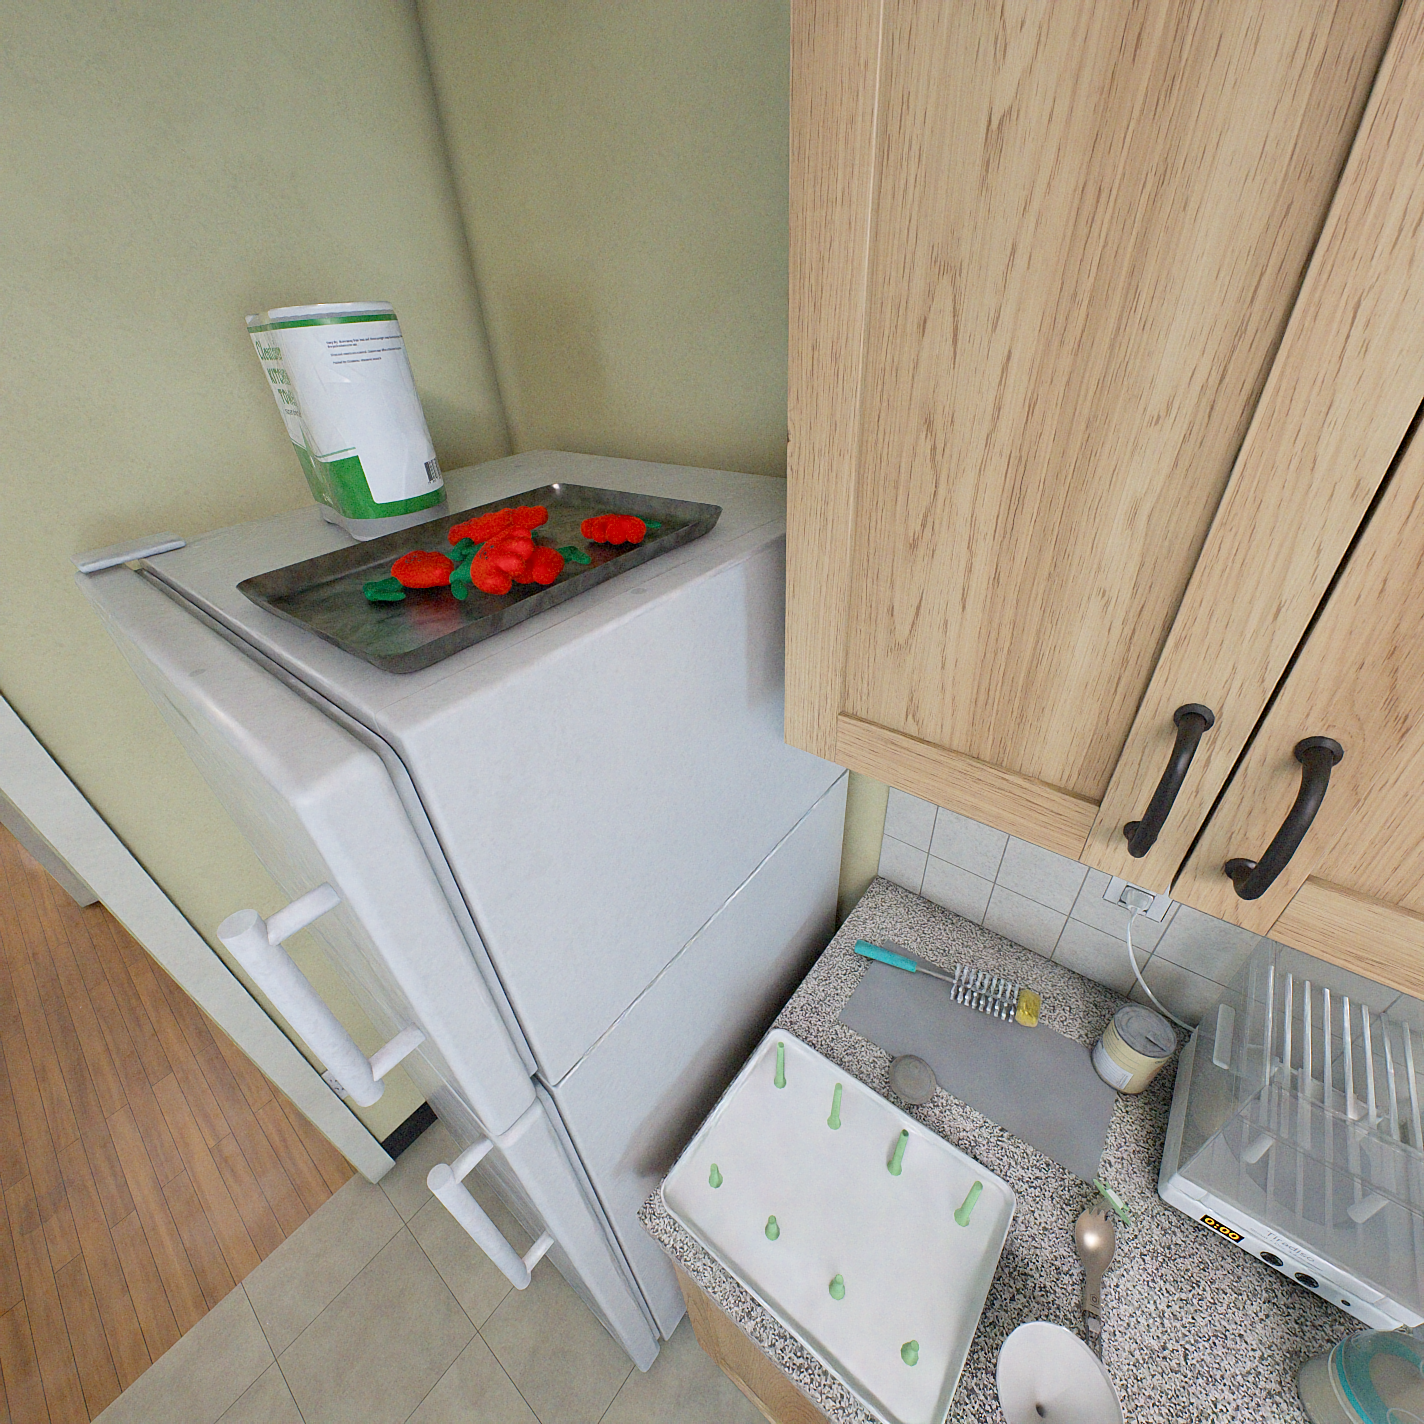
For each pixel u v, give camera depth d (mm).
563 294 943
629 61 714
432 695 387
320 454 630
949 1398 555
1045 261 321
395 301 965
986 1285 625
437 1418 1164
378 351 587
